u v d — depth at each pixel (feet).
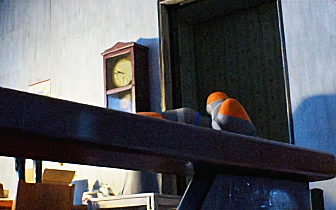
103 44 14.132
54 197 10.237
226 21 19.110
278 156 1.591
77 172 14.085
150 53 13.189
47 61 15.312
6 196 12.841
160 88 12.877
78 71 14.536
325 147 10.393
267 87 17.870
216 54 19.176
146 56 13.180
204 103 19.205
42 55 15.470
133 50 12.886
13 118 0.969
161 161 1.309
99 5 14.406
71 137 1.060
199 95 19.369
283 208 1.705
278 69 17.721
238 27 18.797
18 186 9.712
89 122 1.096
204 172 1.506
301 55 10.924
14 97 0.978
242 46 18.611
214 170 1.505
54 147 1.081
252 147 1.500
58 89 14.898
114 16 14.037
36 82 15.469
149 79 13.103
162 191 10.286
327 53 10.608
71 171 13.326
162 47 13.006
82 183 13.934
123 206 9.885
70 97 14.585
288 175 1.704
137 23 13.553
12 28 16.452
